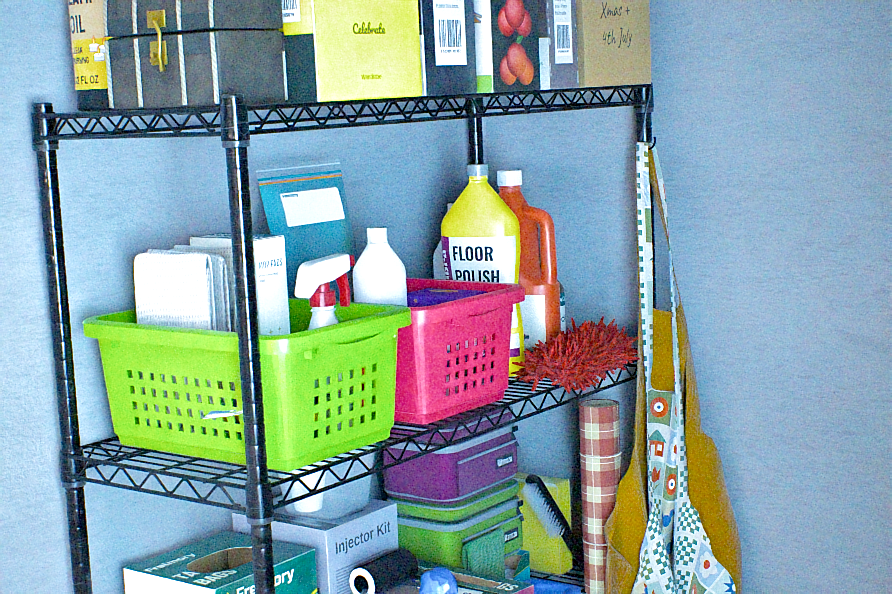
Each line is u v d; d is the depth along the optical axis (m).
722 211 2.519
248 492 1.779
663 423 2.488
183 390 1.908
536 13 2.122
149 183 2.142
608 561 2.403
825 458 2.469
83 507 2.006
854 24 2.336
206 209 2.233
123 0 1.807
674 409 2.463
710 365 2.575
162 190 2.162
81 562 2.009
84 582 2.015
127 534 2.142
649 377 2.467
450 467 2.312
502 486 2.435
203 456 1.922
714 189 2.523
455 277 2.368
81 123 2.040
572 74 2.219
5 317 1.957
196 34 1.738
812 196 2.418
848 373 2.424
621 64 2.341
